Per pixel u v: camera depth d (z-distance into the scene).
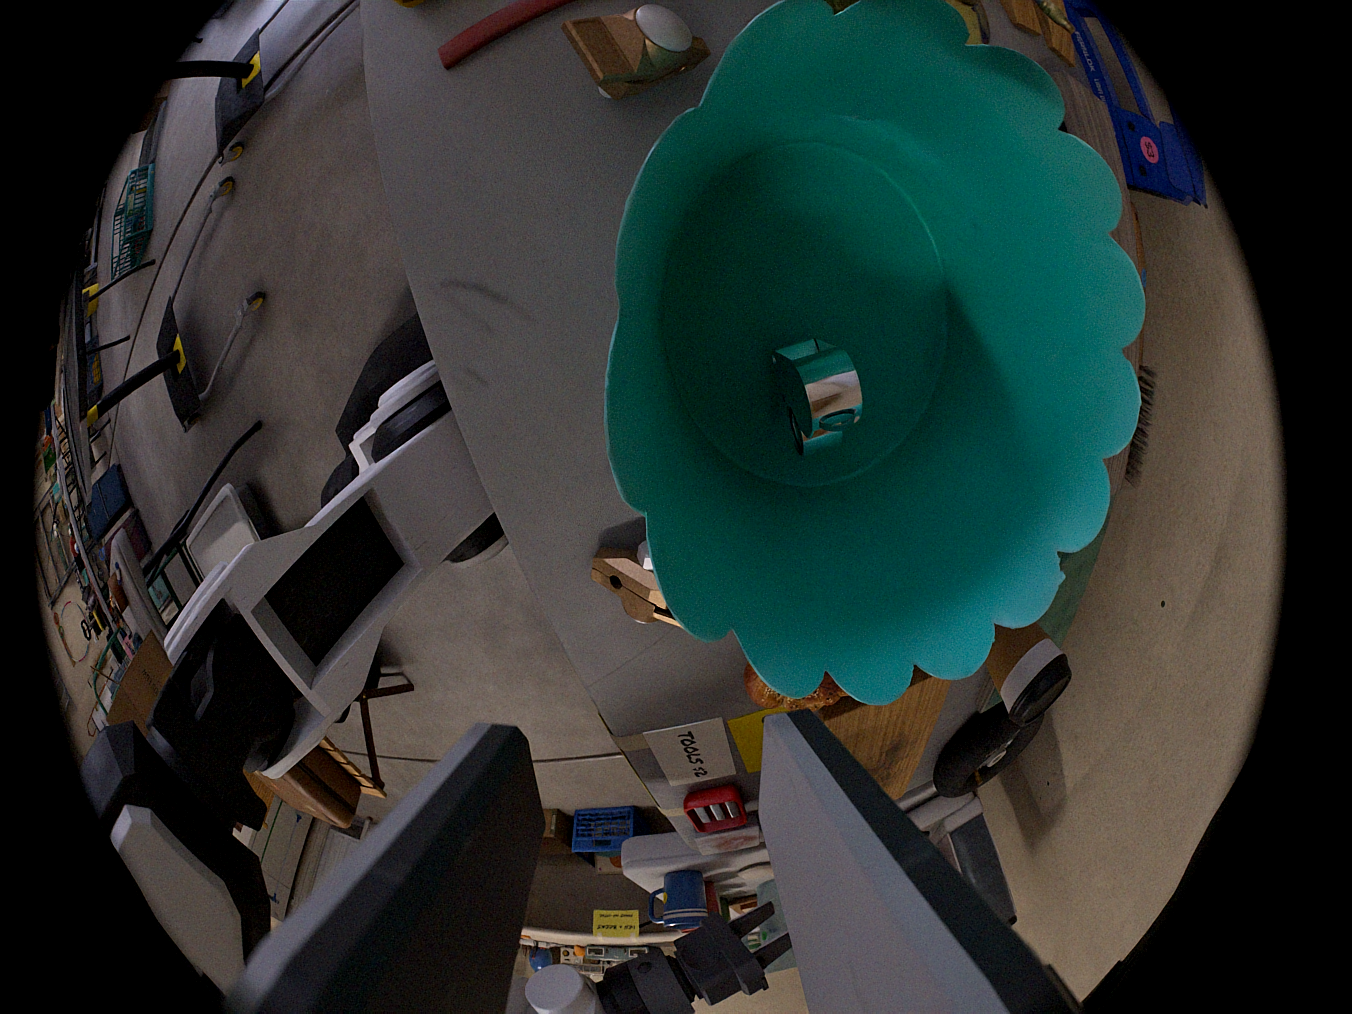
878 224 0.148
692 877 0.540
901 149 0.105
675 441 0.147
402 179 0.131
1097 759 0.253
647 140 0.136
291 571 0.251
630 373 0.090
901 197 0.141
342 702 0.255
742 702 0.306
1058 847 0.284
